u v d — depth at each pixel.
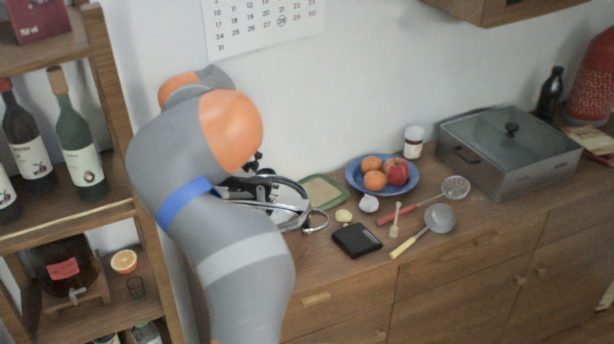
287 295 0.695
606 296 1.986
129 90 1.267
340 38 1.361
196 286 1.481
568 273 1.684
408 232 1.368
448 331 1.638
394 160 1.482
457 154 1.456
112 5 1.137
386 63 1.454
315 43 1.348
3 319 1.185
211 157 0.741
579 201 1.443
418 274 1.393
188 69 1.282
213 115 0.732
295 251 1.265
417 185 1.509
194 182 0.746
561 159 1.385
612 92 1.534
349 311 1.396
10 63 0.873
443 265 1.405
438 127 1.664
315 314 1.356
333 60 1.395
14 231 1.114
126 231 1.523
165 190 0.742
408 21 1.393
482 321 1.675
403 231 1.373
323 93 1.449
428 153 1.619
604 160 1.464
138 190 0.769
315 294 1.285
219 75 1.071
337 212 1.437
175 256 1.645
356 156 1.629
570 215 1.471
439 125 1.660
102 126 1.301
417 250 1.315
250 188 1.260
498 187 1.386
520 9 1.132
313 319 1.367
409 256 1.310
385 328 1.505
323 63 1.391
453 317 1.595
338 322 1.416
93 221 1.104
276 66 1.353
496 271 1.516
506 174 1.344
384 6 1.343
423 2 1.371
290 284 0.702
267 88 1.383
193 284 1.543
